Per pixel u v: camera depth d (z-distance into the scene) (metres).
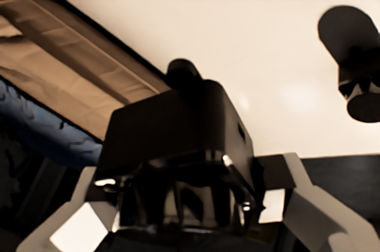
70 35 0.197
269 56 0.182
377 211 2.519
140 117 0.064
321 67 0.168
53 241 0.056
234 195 0.061
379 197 2.141
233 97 0.253
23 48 0.175
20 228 1.353
